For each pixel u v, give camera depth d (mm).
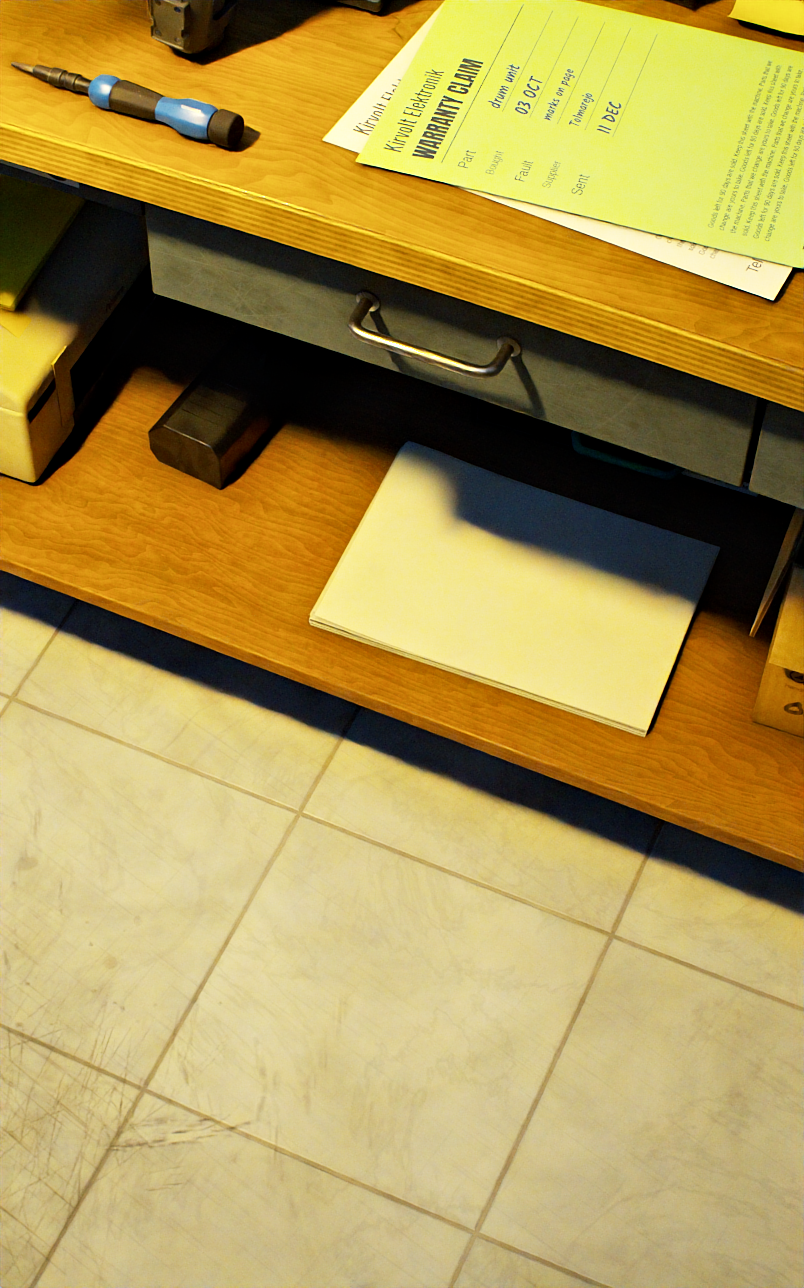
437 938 1823
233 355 1887
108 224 1884
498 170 1259
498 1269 1644
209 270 1372
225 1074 1750
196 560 1815
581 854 1870
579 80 1311
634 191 1247
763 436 1262
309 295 1348
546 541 1811
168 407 1922
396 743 1944
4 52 1344
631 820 1890
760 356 1170
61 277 1841
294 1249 1658
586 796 1906
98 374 1918
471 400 1921
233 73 1325
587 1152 1702
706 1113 1720
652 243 1222
